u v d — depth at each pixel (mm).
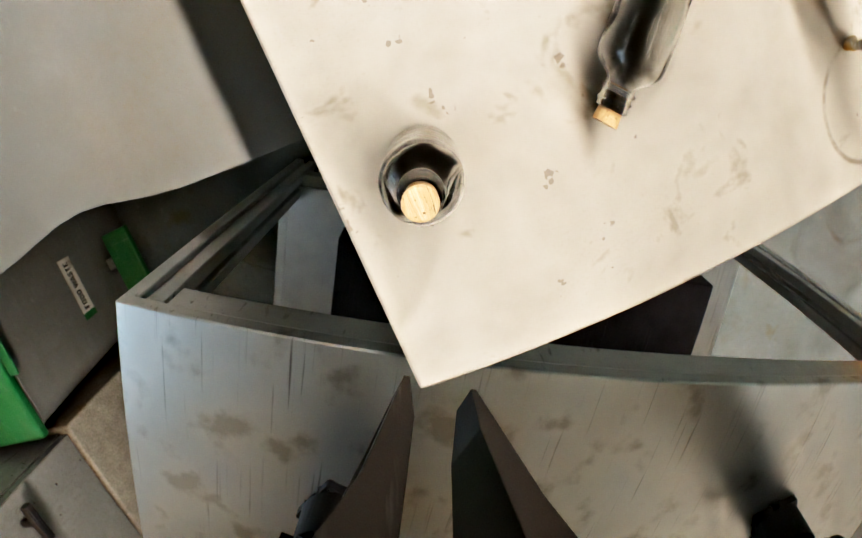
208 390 440
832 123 257
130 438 472
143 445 471
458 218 317
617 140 290
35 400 750
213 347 428
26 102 601
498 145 303
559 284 316
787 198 275
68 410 855
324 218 952
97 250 1070
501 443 123
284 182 877
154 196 1165
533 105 295
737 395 363
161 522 497
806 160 267
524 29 286
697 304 773
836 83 251
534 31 285
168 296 456
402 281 332
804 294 597
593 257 308
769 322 990
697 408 372
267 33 310
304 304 997
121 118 655
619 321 803
